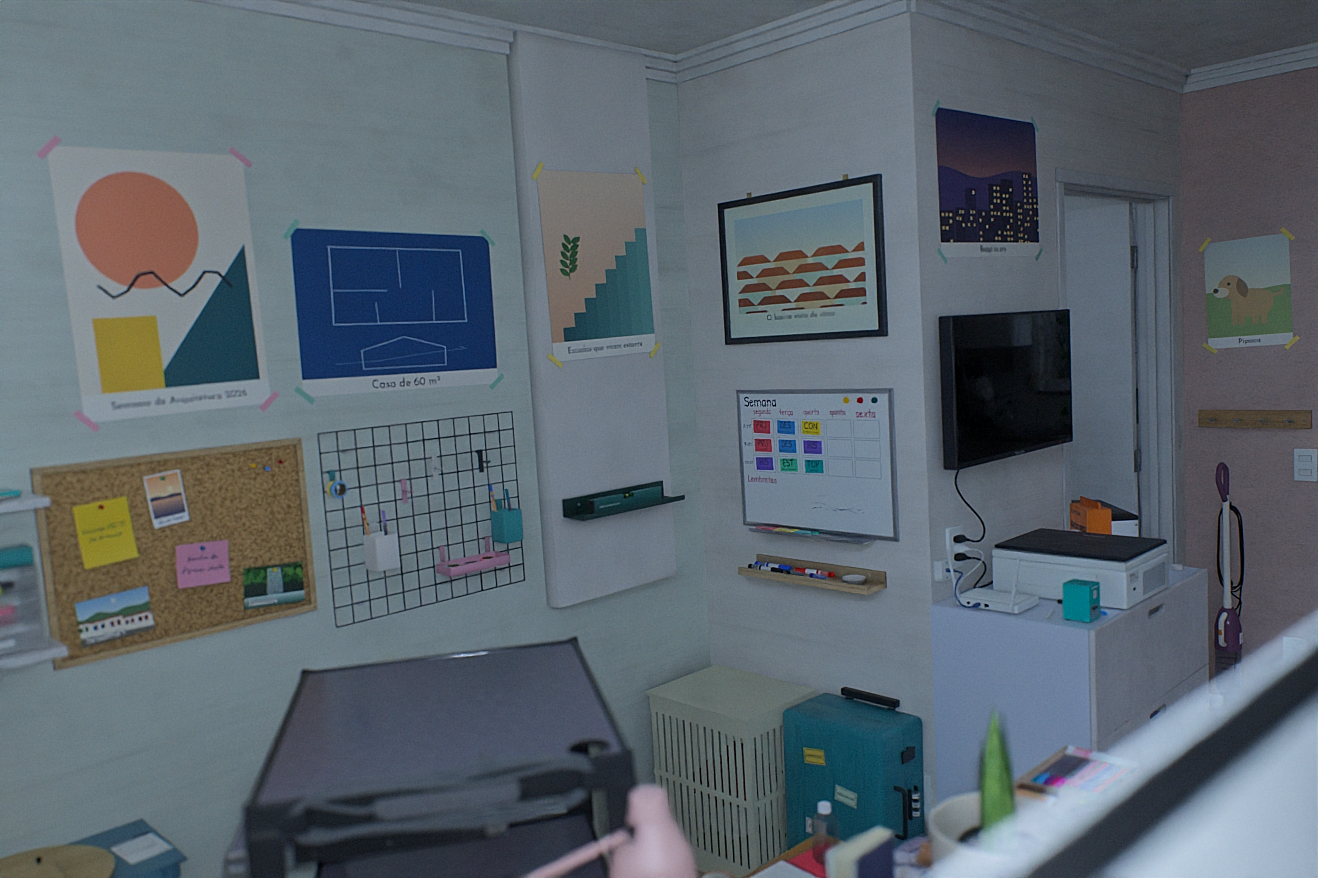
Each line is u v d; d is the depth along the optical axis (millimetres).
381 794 1515
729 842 3194
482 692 1930
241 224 2499
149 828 2287
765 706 3173
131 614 2344
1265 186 3986
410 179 2810
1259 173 3995
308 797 1479
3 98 2155
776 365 3315
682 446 3555
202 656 2464
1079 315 4385
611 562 3267
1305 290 3928
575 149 3122
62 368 2244
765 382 3356
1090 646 2650
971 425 2975
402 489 2788
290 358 2593
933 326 2961
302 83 2595
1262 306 4038
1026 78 3296
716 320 3480
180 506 2411
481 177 2966
